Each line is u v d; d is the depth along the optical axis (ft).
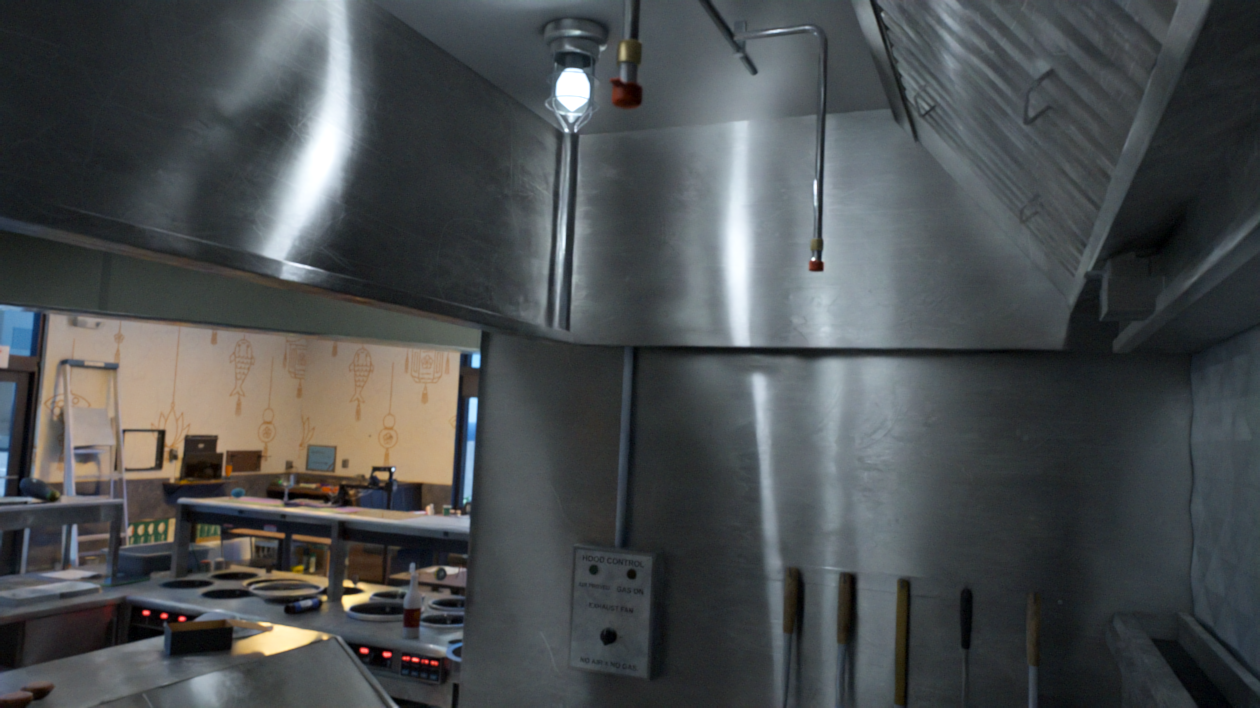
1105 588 6.072
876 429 6.734
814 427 6.910
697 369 7.311
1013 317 6.137
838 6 5.049
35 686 7.192
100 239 3.555
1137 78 2.451
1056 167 3.820
